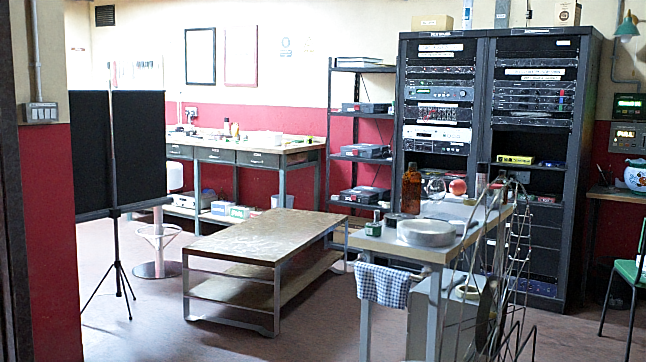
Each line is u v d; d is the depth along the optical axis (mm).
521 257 3505
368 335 1913
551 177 3718
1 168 2284
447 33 3558
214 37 5359
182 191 5474
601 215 3761
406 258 1793
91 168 3058
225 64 5330
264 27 5054
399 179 3891
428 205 2367
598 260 3809
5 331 2435
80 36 6275
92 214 3069
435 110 3676
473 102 3540
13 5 2256
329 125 4285
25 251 2394
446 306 1669
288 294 3238
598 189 3515
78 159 2983
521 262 3509
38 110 2347
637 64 3533
